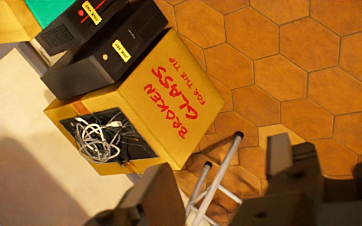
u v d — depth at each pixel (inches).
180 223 6.66
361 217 4.41
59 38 54.15
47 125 71.62
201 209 61.69
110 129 59.41
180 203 6.90
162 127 57.16
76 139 61.95
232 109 65.37
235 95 63.22
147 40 57.32
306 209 3.99
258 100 61.78
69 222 71.82
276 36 53.77
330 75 53.73
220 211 84.33
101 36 57.47
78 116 61.07
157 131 56.59
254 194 75.95
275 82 58.35
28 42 71.43
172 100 58.74
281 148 5.82
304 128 61.11
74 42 53.23
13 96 68.88
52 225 70.06
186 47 61.36
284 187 4.62
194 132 60.34
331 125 58.59
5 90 68.25
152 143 57.17
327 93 55.61
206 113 62.13
